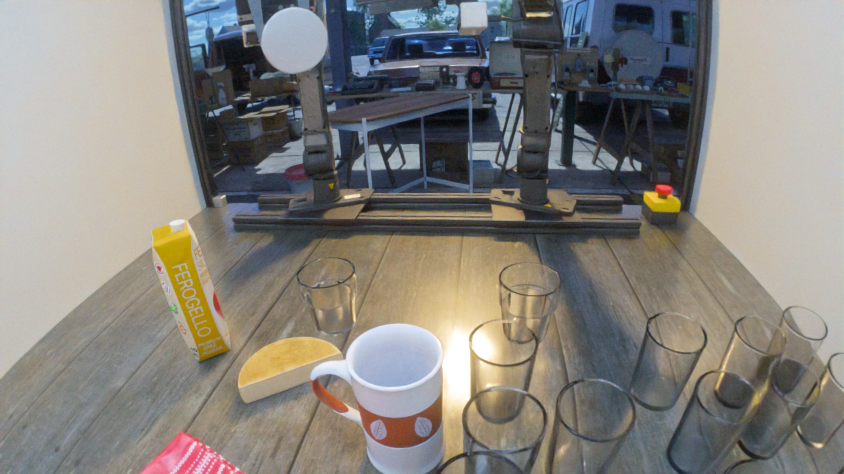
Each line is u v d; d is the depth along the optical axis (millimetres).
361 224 888
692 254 705
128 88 761
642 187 3027
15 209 494
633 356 486
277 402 456
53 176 581
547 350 517
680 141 4462
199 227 964
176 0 836
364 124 1951
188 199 1013
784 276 514
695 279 628
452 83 3428
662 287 619
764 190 578
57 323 586
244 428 418
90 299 665
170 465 345
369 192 1005
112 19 671
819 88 395
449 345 542
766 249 572
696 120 793
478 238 826
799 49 425
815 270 432
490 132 4986
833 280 387
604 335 531
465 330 569
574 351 509
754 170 608
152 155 865
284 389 473
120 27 700
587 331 543
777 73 500
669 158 3274
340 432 416
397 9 423
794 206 491
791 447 295
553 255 744
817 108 409
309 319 609
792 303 486
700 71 743
